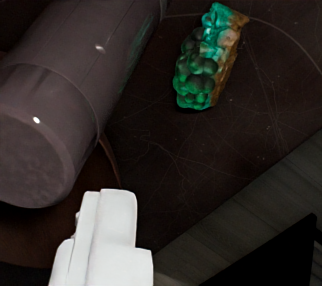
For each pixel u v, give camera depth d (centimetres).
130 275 10.1
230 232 160.9
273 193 148.6
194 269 174.1
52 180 21.9
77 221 11.9
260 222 155.9
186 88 32.1
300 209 149.7
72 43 23.6
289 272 140.8
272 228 156.2
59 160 21.1
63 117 21.3
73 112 21.8
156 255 174.4
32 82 21.4
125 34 26.1
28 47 23.2
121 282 9.9
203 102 33.1
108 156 34.5
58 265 10.4
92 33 24.5
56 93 21.6
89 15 25.2
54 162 21.3
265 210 152.8
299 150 138.5
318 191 144.7
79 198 42.8
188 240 166.9
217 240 164.1
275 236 157.6
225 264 169.5
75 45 23.6
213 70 31.4
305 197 146.9
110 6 26.3
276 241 155.5
